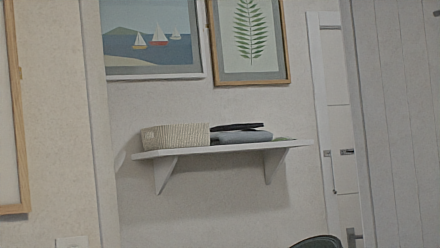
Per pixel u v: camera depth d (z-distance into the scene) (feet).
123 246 15.507
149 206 15.792
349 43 10.944
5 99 8.696
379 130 10.482
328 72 17.787
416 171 10.087
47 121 8.912
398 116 10.252
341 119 17.831
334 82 17.832
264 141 16.234
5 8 8.733
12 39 8.737
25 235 8.713
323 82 17.631
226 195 16.503
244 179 16.704
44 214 8.816
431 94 9.878
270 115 17.080
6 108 8.693
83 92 9.109
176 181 16.070
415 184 10.107
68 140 8.993
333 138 17.704
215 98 16.575
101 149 9.091
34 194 8.788
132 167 15.710
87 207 9.022
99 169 9.063
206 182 16.340
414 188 10.121
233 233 16.501
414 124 10.078
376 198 10.567
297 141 16.389
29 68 8.876
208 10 16.609
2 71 8.707
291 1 17.523
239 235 16.554
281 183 17.060
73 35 9.113
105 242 9.025
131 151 15.728
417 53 9.999
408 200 10.196
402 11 10.136
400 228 10.306
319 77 17.599
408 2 10.064
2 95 8.686
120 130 15.668
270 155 16.774
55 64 9.001
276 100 17.170
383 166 10.461
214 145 15.969
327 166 17.502
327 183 17.468
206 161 16.377
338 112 17.813
